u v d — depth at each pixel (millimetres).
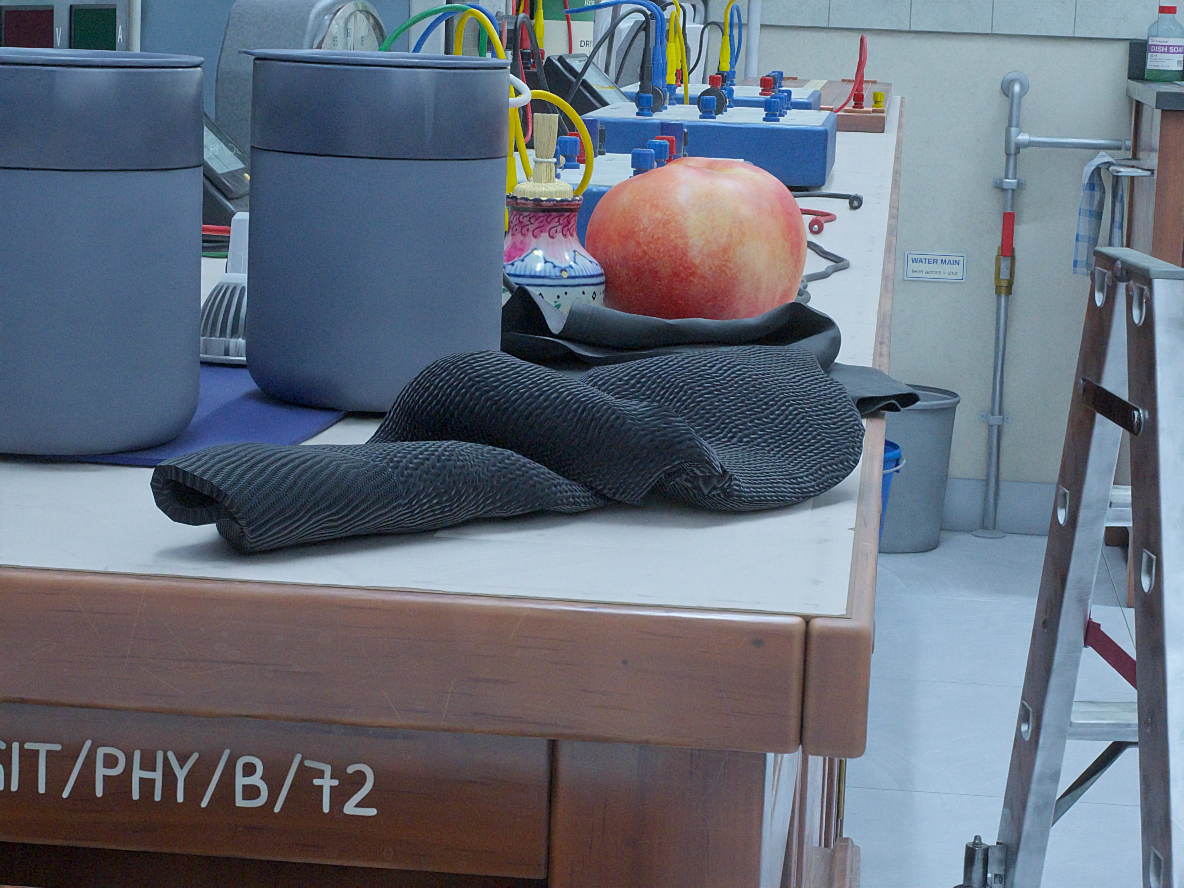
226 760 746
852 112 3100
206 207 1527
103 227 846
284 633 710
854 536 803
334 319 958
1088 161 5295
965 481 5402
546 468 803
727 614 699
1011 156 5259
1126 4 5237
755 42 5202
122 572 719
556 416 804
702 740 702
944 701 4108
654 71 2243
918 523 5176
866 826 3478
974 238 5340
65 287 845
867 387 1039
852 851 1565
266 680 712
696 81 3792
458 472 775
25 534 761
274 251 967
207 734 746
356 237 952
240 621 711
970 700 4119
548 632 702
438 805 742
